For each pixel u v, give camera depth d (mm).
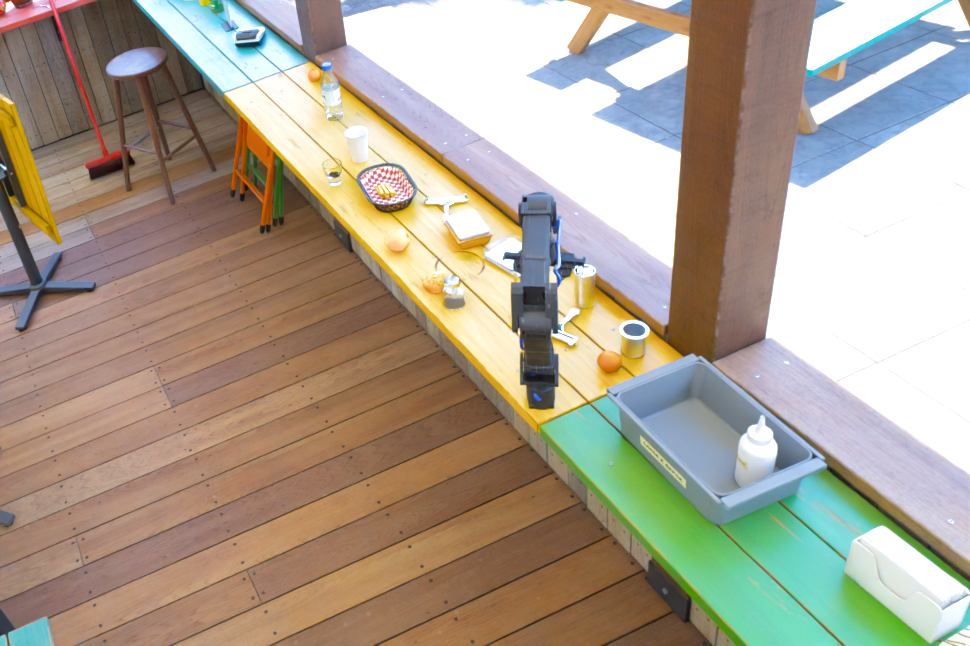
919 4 4037
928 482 1682
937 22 4726
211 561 3084
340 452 3336
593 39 5401
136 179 5278
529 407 2088
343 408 3505
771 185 1800
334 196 2963
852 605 1587
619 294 2261
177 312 4210
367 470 3243
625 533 2737
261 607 2905
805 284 3487
